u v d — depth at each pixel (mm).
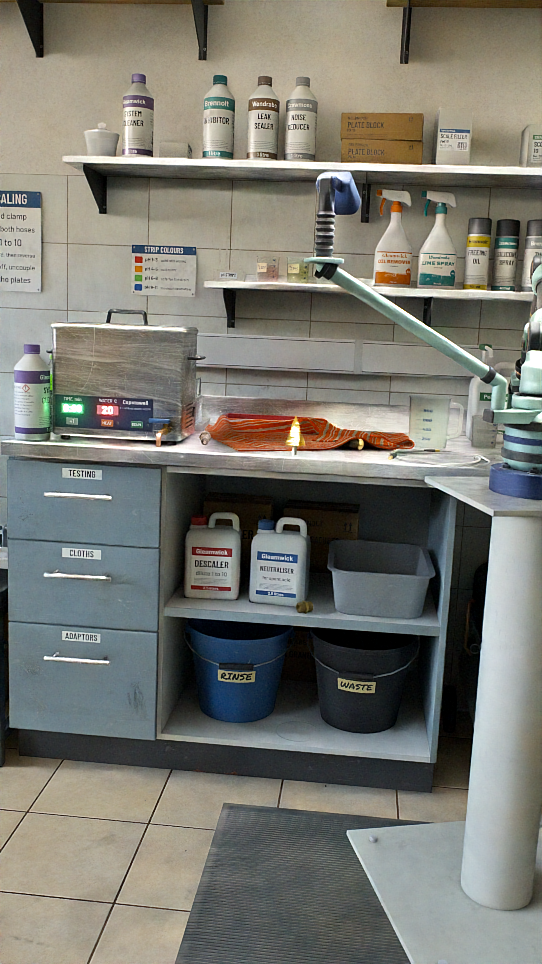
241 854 2035
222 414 2748
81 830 2108
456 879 1955
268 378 2731
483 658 1825
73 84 2645
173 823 2153
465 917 1831
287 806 2250
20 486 2237
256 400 2730
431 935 1772
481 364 1663
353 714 2366
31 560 2268
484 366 1664
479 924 1811
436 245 2479
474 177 2424
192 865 1992
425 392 2691
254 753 2373
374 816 2221
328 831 2140
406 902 1870
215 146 2469
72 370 2223
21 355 2796
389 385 2698
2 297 2770
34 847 2034
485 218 2454
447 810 2263
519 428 1708
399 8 2520
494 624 1786
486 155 2564
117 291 2731
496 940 1766
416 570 2521
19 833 2085
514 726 1786
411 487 2730
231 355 2696
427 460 2180
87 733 2336
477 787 1855
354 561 2557
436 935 1773
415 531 2752
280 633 2545
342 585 2260
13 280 2751
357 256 2643
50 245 2727
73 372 2224
